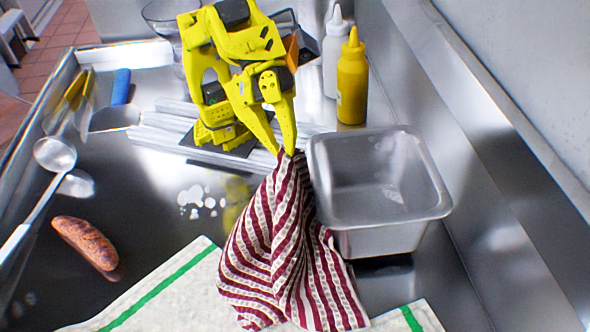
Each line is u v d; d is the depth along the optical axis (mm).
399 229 540
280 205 477
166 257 641
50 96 934
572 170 391
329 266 583
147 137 828
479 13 521
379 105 875
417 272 595
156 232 677
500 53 486
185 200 722
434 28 592
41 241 680
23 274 637
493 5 488
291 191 479
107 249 625
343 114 824
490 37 503
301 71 988
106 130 875
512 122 436
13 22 2756
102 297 600
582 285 325
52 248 668
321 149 625
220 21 446
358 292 575
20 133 830
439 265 600
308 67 998
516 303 467
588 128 364
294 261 514
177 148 818
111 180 770
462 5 563
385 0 723
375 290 579
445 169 621
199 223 684
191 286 599
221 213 696
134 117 895
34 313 590
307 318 520
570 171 393
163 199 727
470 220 558
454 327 536
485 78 494
